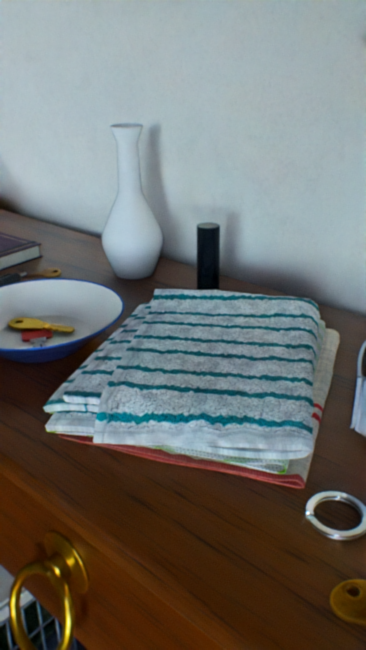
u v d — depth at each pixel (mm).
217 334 409
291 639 229
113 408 337
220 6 507
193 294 465
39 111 725
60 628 934
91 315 478
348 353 434
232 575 257
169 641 305
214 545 272
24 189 804
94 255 642
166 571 259
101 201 702
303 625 234
